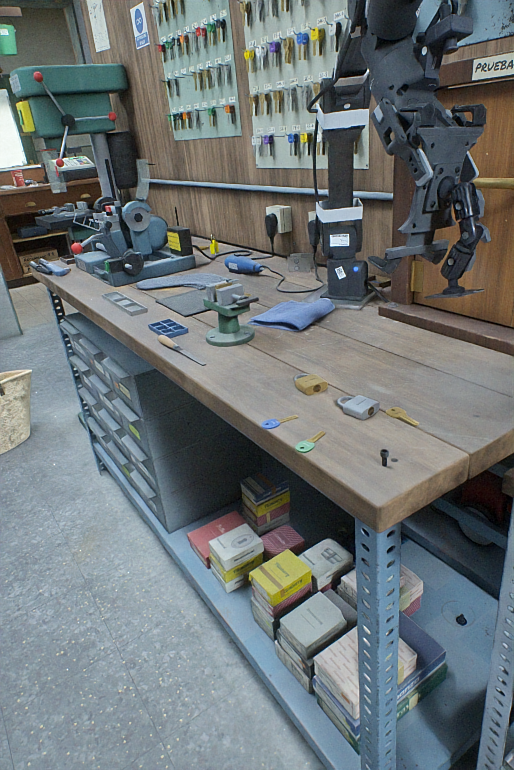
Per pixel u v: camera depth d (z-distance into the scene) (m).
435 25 0.592
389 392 0.786
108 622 1.560
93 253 1.754
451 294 0.655
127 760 1.217
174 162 2.030
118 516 1.988
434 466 0.615
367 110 0.959
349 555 1.328
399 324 1.028
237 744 1.223
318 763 1.172
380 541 0.638
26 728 1.307
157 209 2.305
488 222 0.870
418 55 0.628
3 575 1.776
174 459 1.555
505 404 0.724
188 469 1.596
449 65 0.826
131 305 1.302
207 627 1.510
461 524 1.551
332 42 1.172
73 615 1.597
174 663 1.420
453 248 0.639
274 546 1.492
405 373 0.837
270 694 1.318
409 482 0.593
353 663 1.050
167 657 1.438
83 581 1.714
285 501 1.589
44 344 3.787
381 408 0.747
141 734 1.265
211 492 1.677
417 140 0.610
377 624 0.701
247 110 1.543
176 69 1.799
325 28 1.205
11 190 5.053
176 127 1.927
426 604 1.320
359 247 1.134
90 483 2.197
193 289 1.400
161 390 1.454
